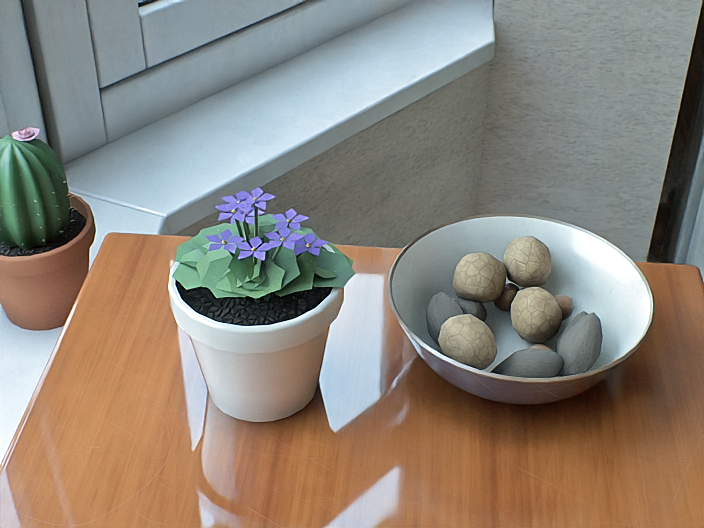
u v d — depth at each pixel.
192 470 0.609
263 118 1.161
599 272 0.692
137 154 1.101
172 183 1.059
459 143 1.425
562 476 0.607
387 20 1.357
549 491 0.599
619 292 0.677
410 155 1.349
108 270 0.754
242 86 1.217
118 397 0.655
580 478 0.606
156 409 0.647
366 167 1.289
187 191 1.048
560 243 0.708
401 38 1.316
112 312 0.718
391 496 0.595
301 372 0.620
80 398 0.654
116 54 1.084
